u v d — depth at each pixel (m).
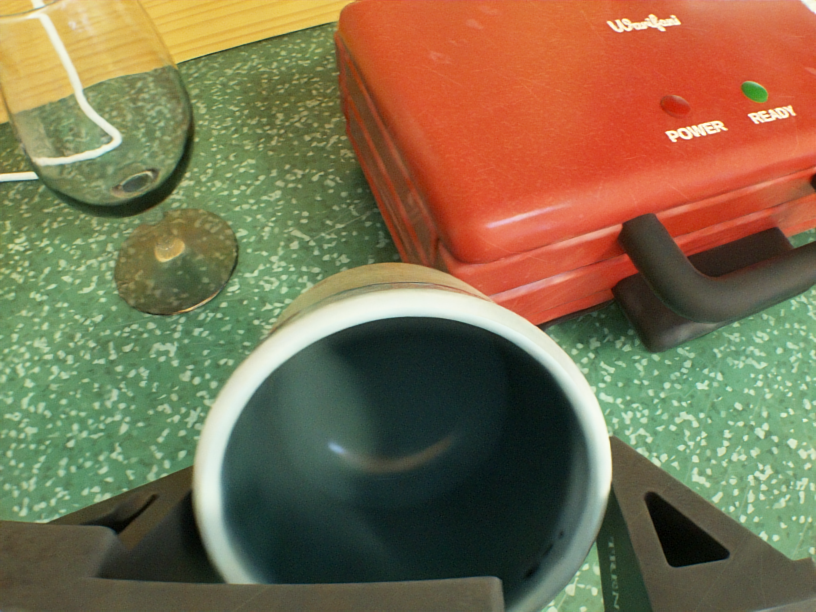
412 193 0.215
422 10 0.241
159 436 0.243
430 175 0.198
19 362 0.258
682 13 0.250
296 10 0.368
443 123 0.205
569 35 0.235
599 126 0.207
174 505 0.103
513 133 0.204
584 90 0.217
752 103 0.219
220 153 0.325
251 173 0.317
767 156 0.209
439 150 0.200
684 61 0.230
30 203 0.307
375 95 0.226
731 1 0.260
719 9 0.255
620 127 0.207
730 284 0.196
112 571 0.079
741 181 0.211
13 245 0.292
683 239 0.237
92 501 0.228
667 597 0.089
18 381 0.253
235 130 0.334
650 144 0.203
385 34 0.231
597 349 0.268
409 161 0.208
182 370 0.259
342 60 0.262
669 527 0.107
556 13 0.243
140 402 0.251
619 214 0.200
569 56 0.227
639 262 0.206
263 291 0.280
